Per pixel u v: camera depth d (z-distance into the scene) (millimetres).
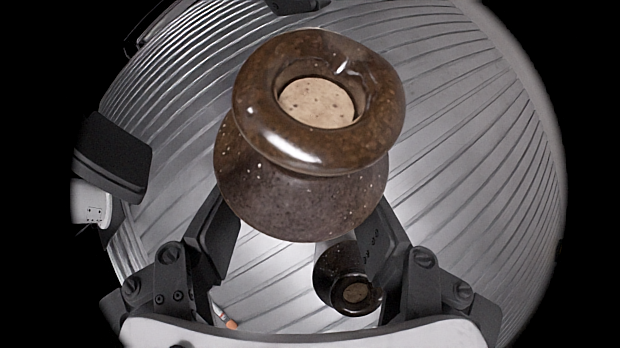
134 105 299
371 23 298
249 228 274
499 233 277
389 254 66
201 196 278
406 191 274
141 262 246
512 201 270
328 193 55
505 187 272
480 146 277
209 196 72
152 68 299
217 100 295
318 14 298
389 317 59
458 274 265
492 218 269
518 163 282
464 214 271
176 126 286
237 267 270
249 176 54
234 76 290
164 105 290
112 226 240
